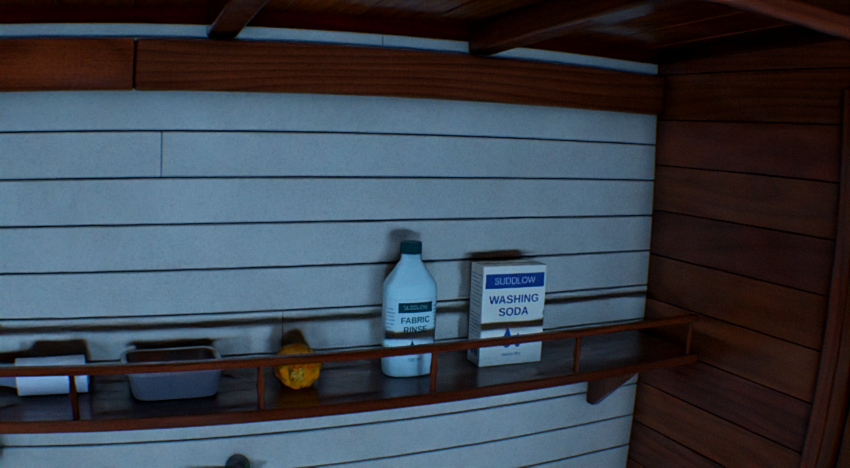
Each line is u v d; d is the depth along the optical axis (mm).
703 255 1246
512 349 1157
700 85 1239
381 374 1098
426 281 1082
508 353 1156
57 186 975
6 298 961
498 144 1233
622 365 1151
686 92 1275
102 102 986
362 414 1198
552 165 1279
